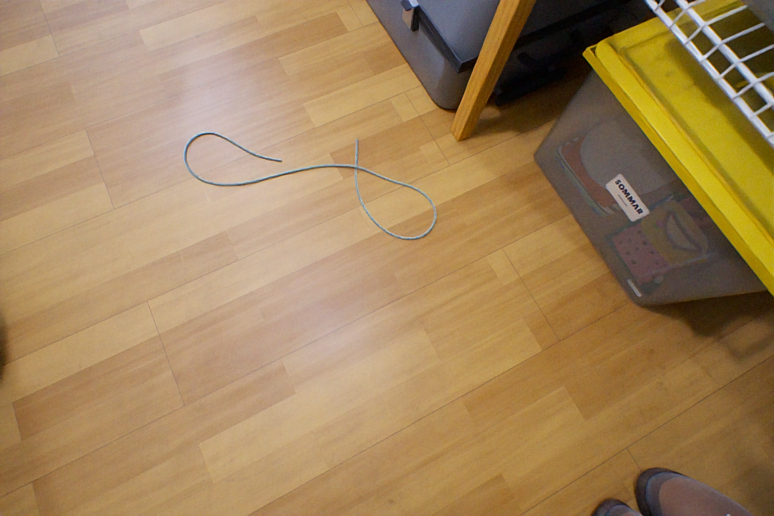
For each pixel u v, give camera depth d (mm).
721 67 511
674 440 620
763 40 527
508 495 590
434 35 646
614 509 547
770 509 597
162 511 568
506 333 659
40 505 564
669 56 513
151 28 812
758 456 618
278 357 634
